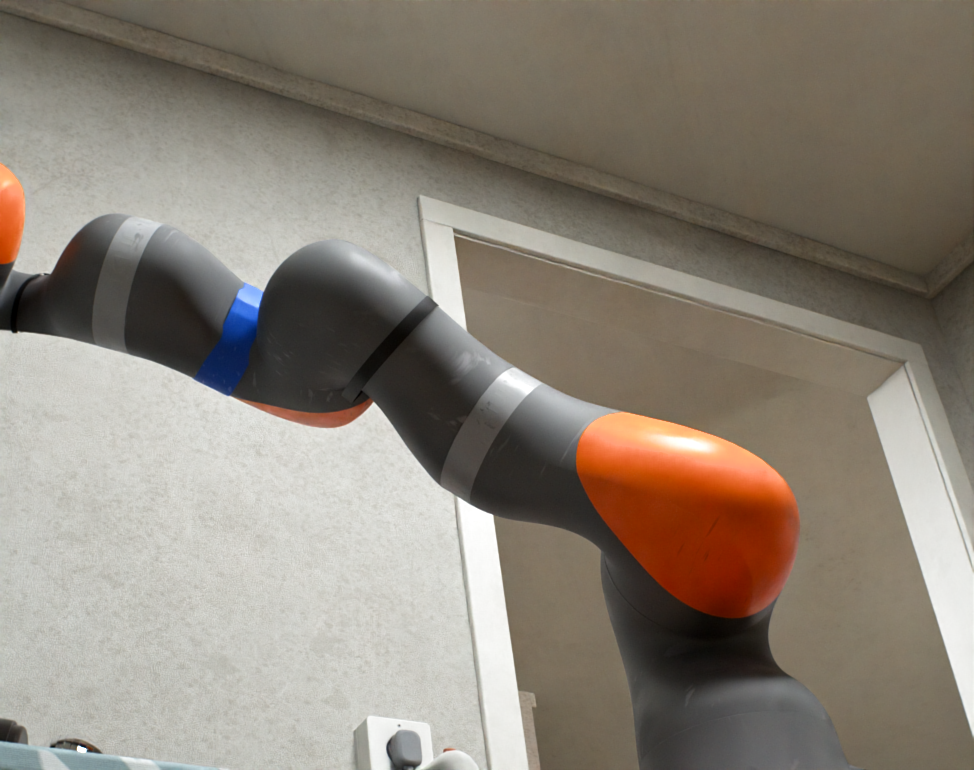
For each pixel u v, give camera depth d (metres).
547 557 3.855
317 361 1.507
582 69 2.619
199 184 2.320
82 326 1.550
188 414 2.058
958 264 3.075
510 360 3.221
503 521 3.702
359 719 1.910
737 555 1.365
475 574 2.121
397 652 1.997
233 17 2.448
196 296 1.546
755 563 1.371
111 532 1.894
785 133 2.792
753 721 1.287
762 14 2.566
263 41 2.494
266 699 1.863
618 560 1.421
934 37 2.646
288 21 2.468
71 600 1.812
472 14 2.500
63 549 1.847
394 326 1.478
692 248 2.843
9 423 1.912
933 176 2.924
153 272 1.527
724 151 2.811
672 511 1.374
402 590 2.060
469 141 2.674
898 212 2.994
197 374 1.583
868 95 2.739
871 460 3.678
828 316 2.910
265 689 1.870
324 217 2.411
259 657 1.893
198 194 2.306
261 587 1.954
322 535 2.049
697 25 2.570
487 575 2.131
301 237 2.360
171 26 2.447
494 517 3.683
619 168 2.816
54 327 1.587
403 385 1.479
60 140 2.234
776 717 1.292
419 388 1.478
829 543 3.962
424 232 2.487
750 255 2.922
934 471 2.825
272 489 2.053
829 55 2.654
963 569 2.710
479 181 2.652
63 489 1.895
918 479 2.857
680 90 2.681
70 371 2.004
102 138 2.277
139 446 1.989
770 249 2.968
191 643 1.858
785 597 4.161
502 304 3.078
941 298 3.124
